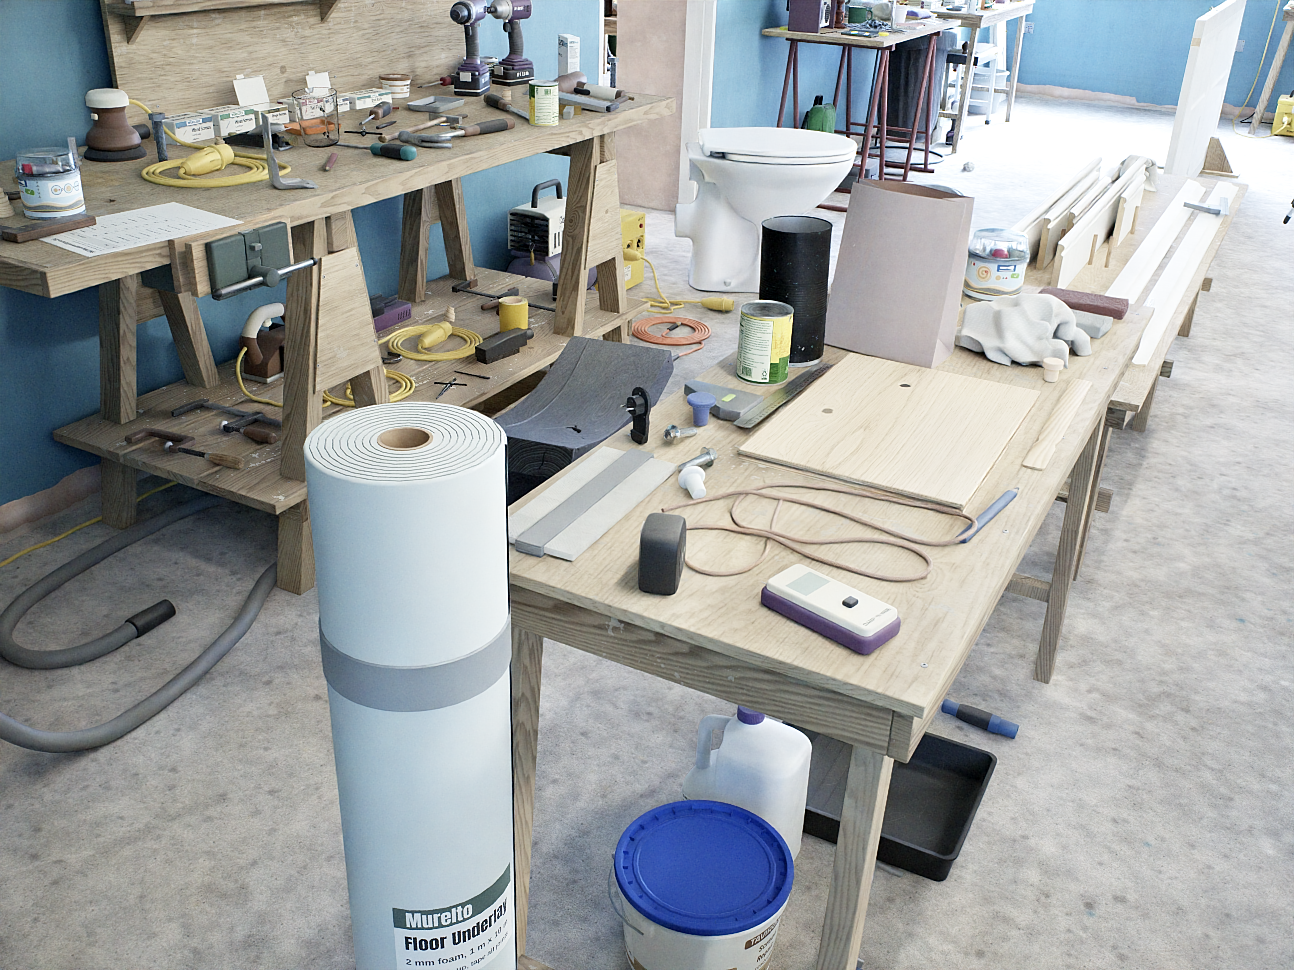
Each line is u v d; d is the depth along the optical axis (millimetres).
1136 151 7569
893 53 6815
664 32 5499
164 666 2428
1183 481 3350
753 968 1739
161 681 2383
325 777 2150
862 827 1194
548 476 2500
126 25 2700
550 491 1389
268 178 2478
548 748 2242
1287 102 8119
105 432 2793
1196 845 2072
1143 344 2746
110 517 2919
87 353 2914
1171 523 3125
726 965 1702
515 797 1409
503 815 1201
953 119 7491
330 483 994
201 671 2378
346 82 3349
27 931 1822
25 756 2173
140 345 3046
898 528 1361
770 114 6127
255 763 2177
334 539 1018
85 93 2745
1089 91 9208
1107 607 2749
